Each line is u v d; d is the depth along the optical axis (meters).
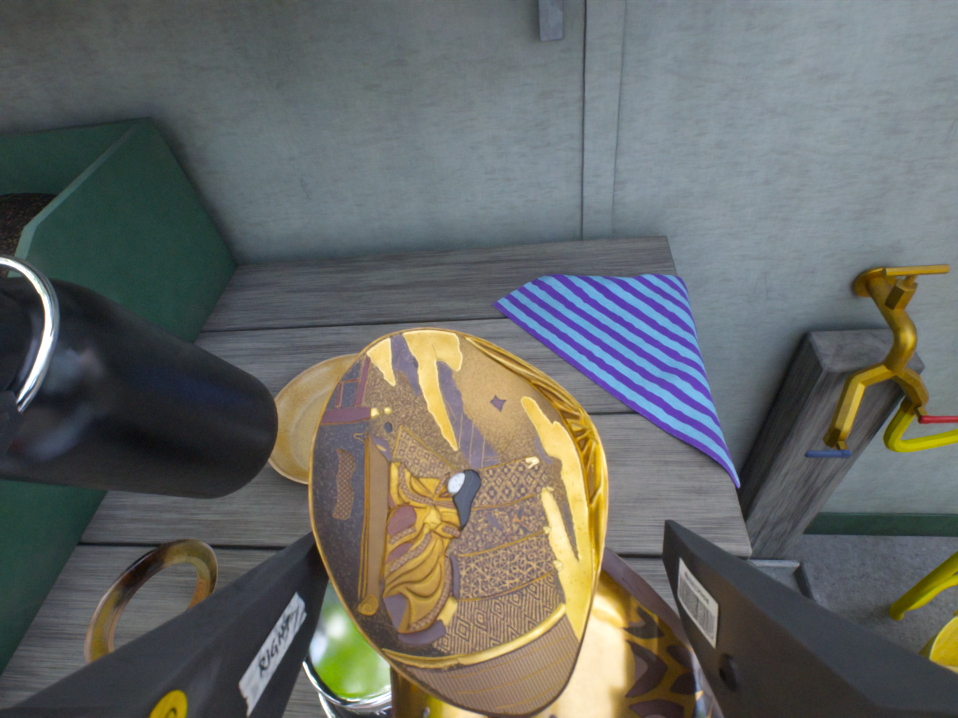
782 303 0.730
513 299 0.594
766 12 0.482
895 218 0.623
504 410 0.125
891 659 0.070
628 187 0.620
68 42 0.549
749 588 0.088
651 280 0.570
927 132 0.548
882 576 1.138
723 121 0.556
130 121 0.569
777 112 0.545
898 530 1.168
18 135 0.589
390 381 0.127
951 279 0.679
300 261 0.704
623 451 0.451
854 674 0.067
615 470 0.440
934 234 0.634
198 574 0.393
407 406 0.125
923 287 0.692
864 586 1.130
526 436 0.123
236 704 0.084
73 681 0.070
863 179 0.591
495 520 0.114
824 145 0.566
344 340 0.591
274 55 0.543
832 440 0.681
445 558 0.109
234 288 0.685
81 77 0.575
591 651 0.103
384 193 0.652
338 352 0.579
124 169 0.531
